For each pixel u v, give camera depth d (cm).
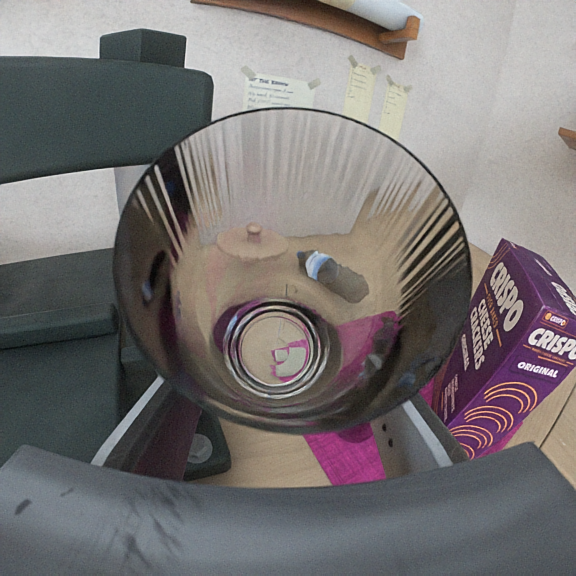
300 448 25.5
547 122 54.9
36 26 21.9
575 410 29.5
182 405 7.5
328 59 45.3
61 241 43.2
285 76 44.7
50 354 12.6
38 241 40.6
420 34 47.4
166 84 7.9
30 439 8.4
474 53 55.0
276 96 46.5
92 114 7.3
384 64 49.8
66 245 44.1
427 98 59.2
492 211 80.3
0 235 35.7
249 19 35.6
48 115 6.5
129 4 26.6
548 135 55.9
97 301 17.3
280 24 38.0
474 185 84.9
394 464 6.4
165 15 30.1
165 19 30.5
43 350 12.7
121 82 7.2
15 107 5.7
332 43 43.4
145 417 5.7
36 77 5.6
